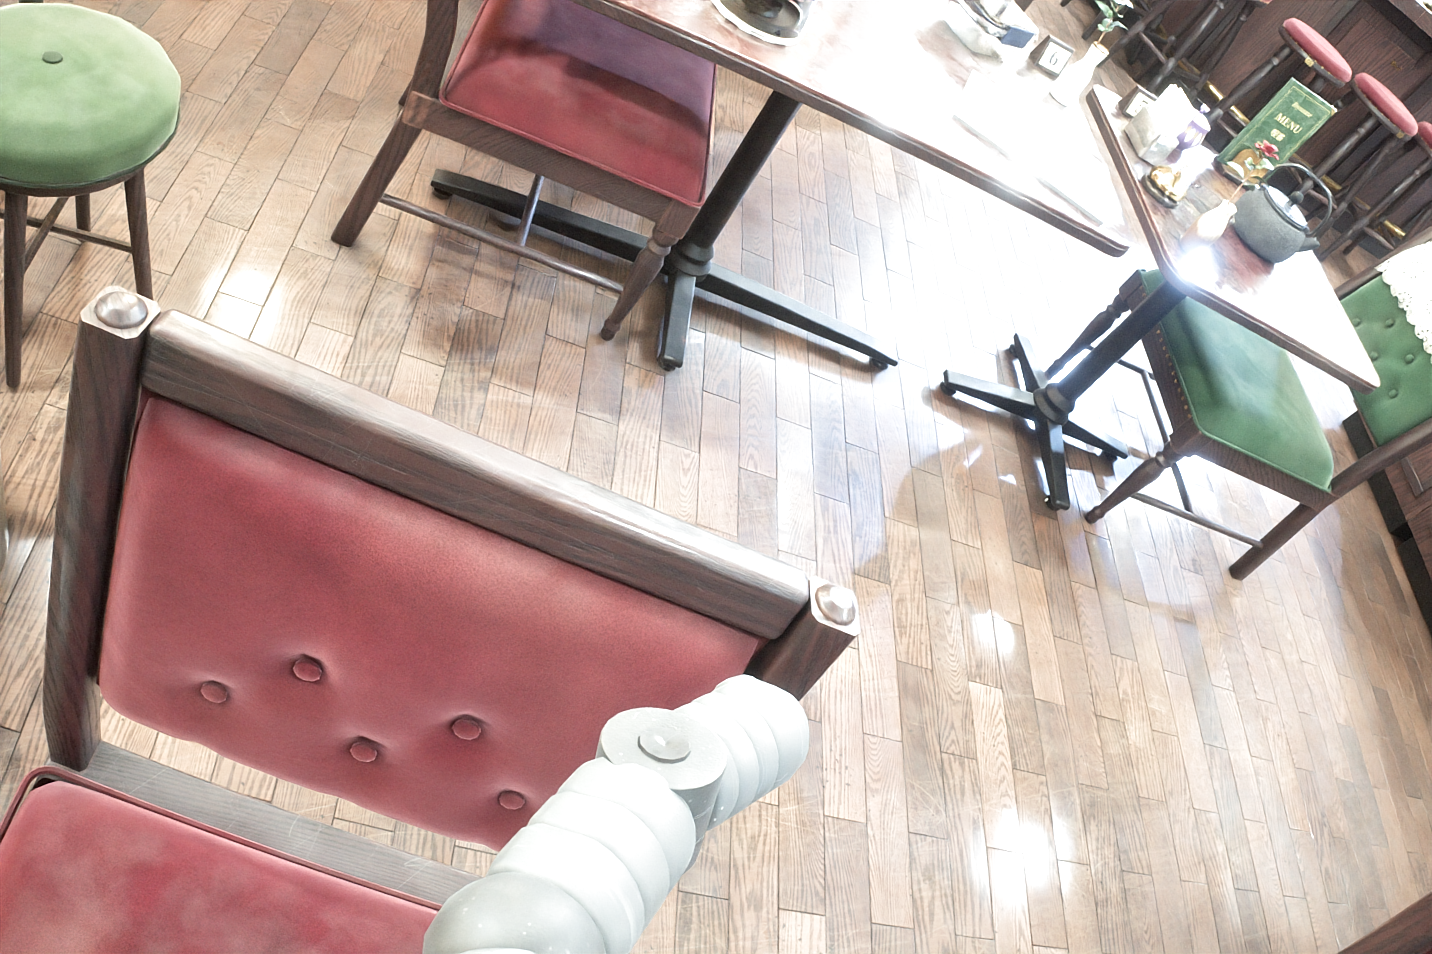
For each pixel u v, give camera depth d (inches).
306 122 73.19
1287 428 78.27
